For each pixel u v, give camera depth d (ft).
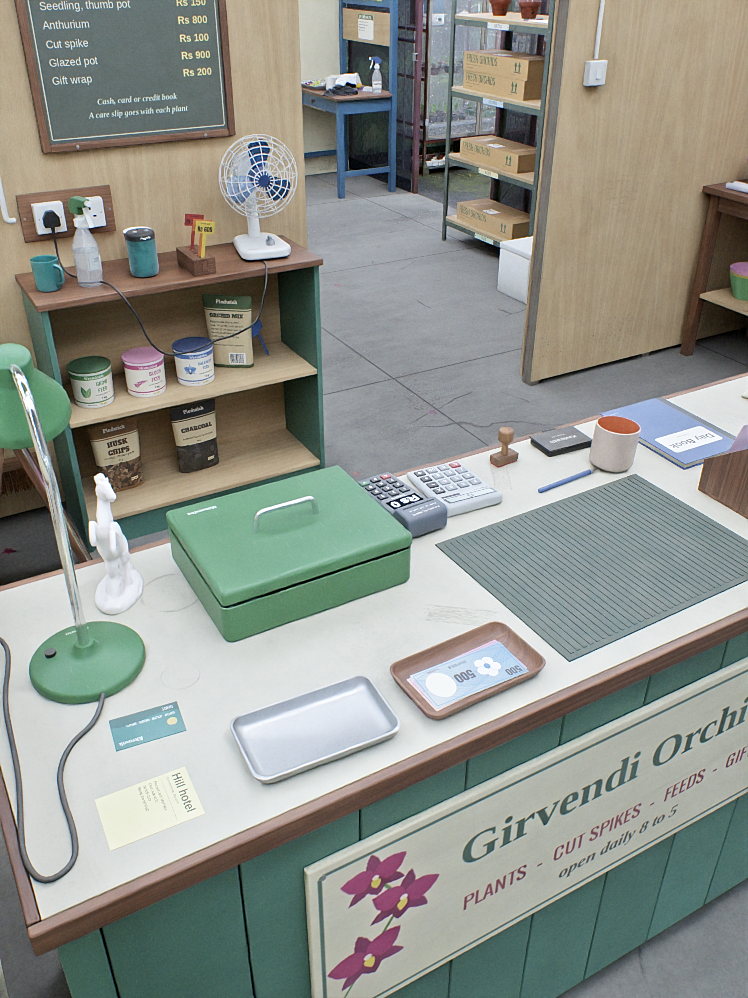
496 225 18.410
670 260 13.574
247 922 3.516
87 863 3.083
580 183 12.049
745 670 4.540
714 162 13.087
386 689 3.802
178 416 10.110
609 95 11.619
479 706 3.717
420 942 4.182
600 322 13.449
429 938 4.206
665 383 13.480
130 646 3.941
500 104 17.101
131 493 10.075
